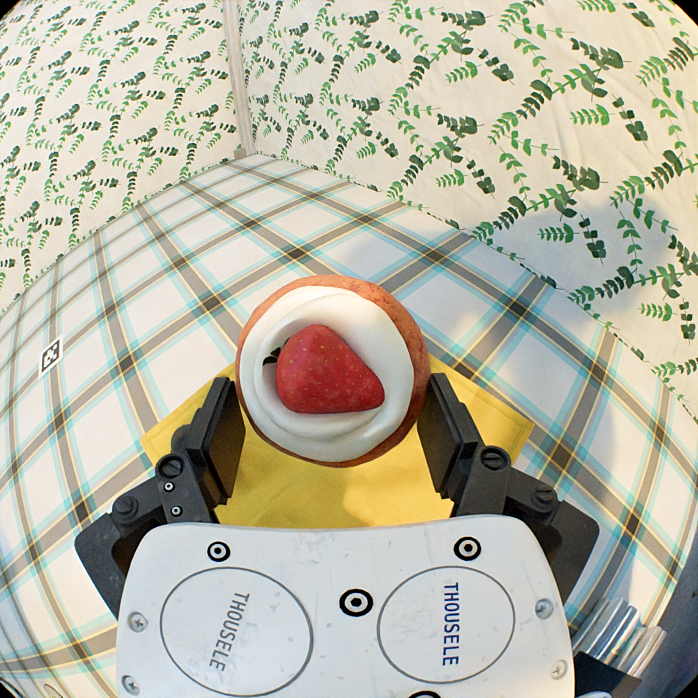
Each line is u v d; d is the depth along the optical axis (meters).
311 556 0.054
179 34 0.359
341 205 0.520
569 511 0.070
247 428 0.276
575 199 0.281
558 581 0.051
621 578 0.145
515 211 0.367
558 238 0.336
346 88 0.422
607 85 0.137
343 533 0.060
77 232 0.546
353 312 0.096
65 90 0.257
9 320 0.415
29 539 0.164
